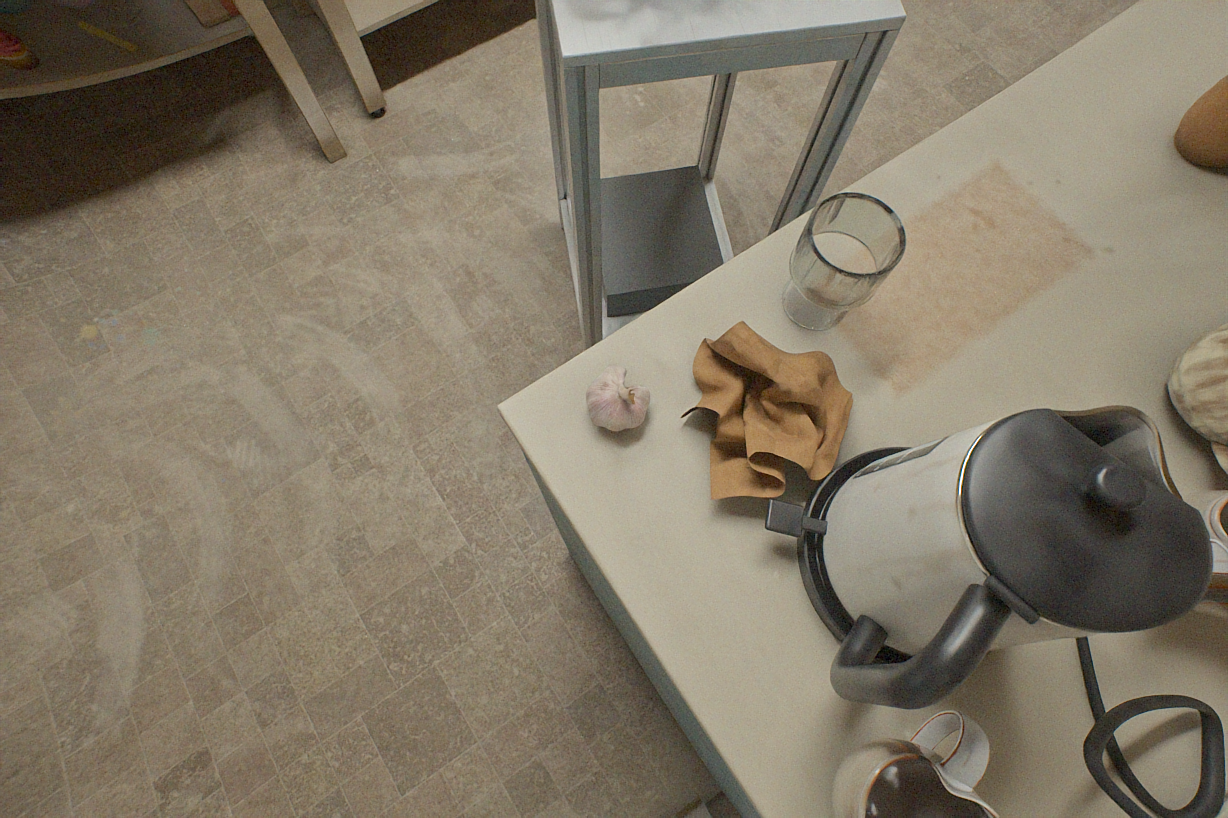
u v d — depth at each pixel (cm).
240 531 143.3
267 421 151.9
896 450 56.0
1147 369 61.3
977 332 62.3
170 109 182.1
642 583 54.0
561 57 69.4
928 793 46.6
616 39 69.7
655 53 70.5
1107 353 61.8
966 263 64.9
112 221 169.5
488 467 149.0
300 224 170.1
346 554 142.0
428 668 134.6
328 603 138.5
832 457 55.2
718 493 54.2
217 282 164.1
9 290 162.1
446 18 195.4
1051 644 52.9
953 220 66.6
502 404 59.2
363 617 137.7
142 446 149.4
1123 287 64.2
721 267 64.4
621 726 131.4
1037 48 194.3
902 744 42.8
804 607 53.6
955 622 34.1
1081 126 70.9
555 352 158.9
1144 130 70.5
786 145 181.1
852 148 181.1
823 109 87.0
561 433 58.3
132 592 138.7
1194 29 74.4
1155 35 74.5
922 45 194.7
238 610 137.7
